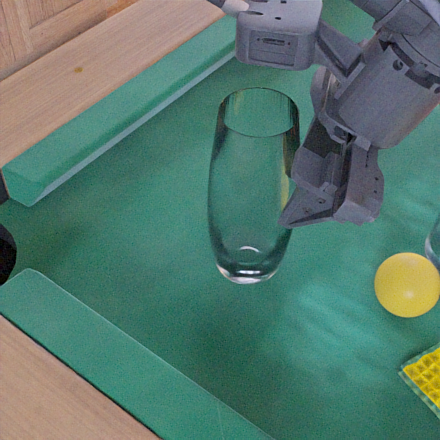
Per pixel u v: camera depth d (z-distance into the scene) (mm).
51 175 575
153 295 536
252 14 389
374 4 354
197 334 512
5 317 478
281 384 484
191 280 547
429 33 353
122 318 521
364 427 463
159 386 438
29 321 471
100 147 610
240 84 731
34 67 679
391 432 460
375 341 510
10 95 647
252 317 523
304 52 381
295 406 473
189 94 717
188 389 437
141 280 547
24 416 422
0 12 1848
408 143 668
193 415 424
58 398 431
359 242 578
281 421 465
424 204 610
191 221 592
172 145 661
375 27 369
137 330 514
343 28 811
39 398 431
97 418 422
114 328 469
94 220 591
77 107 636
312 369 493
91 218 593
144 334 511
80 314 475
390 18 354
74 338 462
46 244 571
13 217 592
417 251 572
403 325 520
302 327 518
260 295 538
